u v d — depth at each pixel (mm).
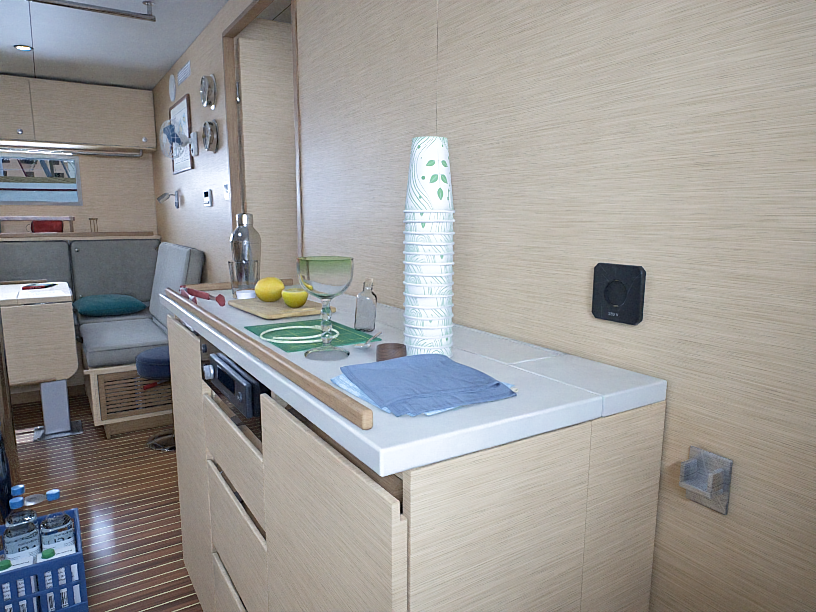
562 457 684
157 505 2261
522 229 997
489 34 1025
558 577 714
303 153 1797
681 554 788
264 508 946
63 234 3863
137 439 2922
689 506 771
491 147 1047
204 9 2423
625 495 764
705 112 707
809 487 643
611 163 830
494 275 1071
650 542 813
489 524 635
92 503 2275
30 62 3284
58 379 2832
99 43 2913
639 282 792
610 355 861
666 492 799
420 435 580
